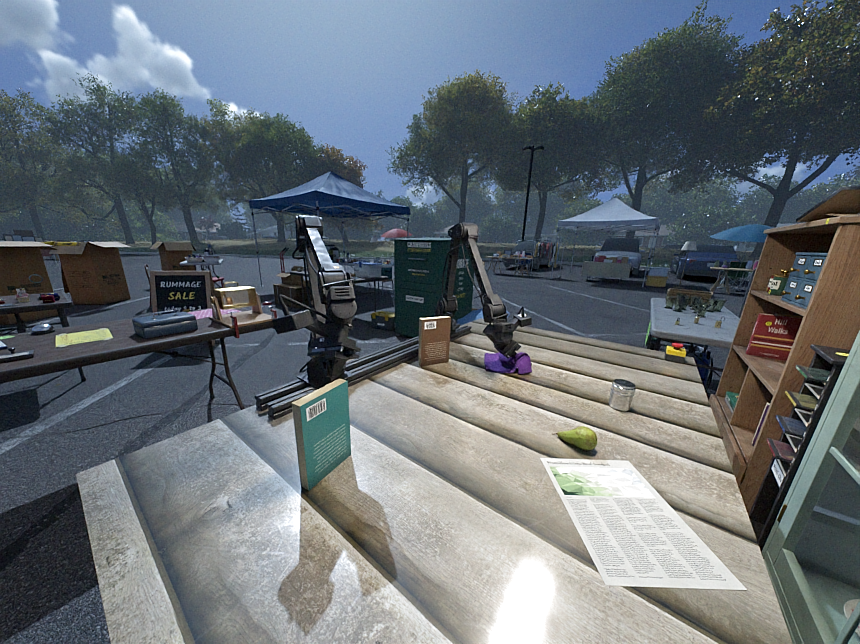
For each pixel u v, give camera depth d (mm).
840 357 825
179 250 7943
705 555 498
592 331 4684
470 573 462
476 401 973
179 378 2763
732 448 1333
